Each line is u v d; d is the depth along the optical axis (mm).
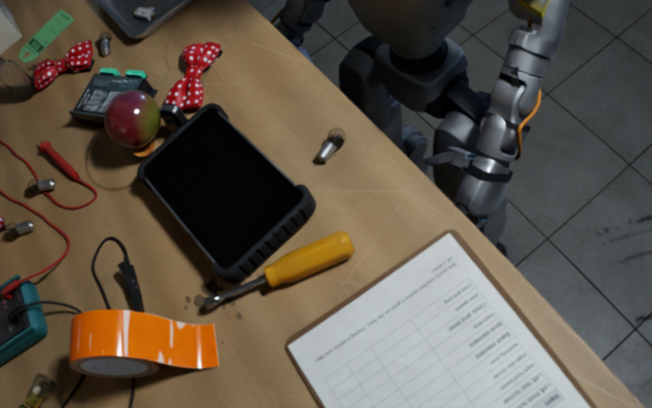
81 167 862
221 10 934
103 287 759
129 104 768
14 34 1045
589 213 1558
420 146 1338
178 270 742
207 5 949
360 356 633
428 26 783
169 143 791
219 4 942
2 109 979
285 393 640
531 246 1562
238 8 926
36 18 1074
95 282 766
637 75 1700
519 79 780
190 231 723
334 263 681
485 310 621
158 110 796
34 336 727
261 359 664
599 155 1622
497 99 806
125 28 945
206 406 655
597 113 1680
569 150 1653
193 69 861
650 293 1422
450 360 607
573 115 1698
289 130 793
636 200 1537
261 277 688
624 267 1469
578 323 1441
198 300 716
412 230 687
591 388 561
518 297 622
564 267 1513
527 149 1688
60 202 843
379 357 628
